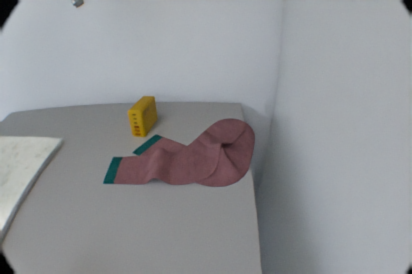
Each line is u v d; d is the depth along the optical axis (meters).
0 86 0.586
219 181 0.325
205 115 0.498
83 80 0.583
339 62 0.220
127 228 0.253
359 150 0.184
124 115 0.505
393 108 0.127
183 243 0.241
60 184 0.307
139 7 0.460
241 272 0.207
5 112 0.667
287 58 0.453
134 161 0.362
